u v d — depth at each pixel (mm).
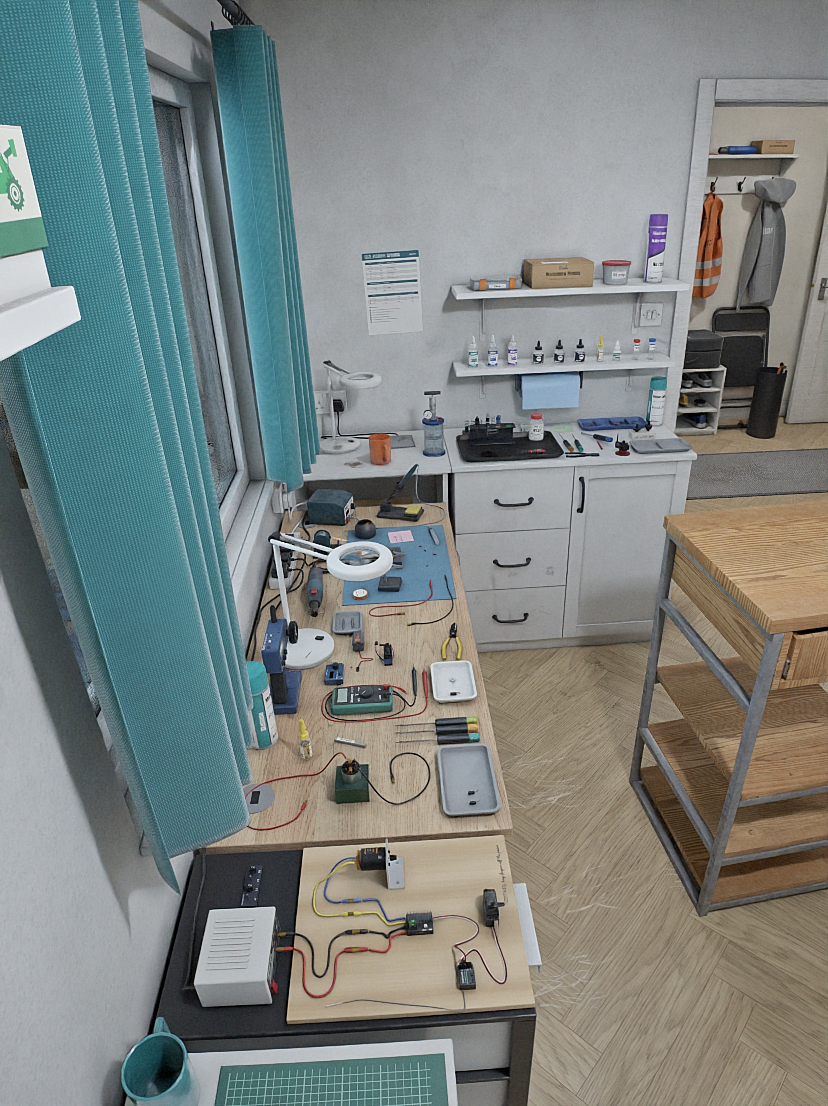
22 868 717
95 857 889
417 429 2896
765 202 4657
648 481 2597
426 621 1882
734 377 5183
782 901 1896
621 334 2748
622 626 2896
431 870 1194
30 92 553
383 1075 890
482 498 2590
